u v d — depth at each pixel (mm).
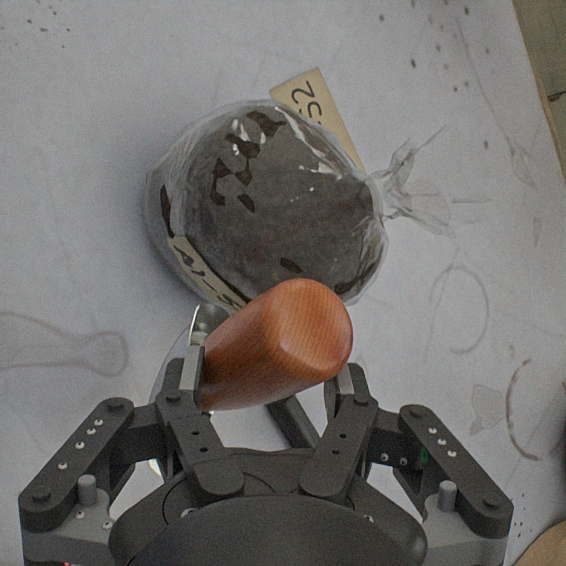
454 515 210
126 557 182
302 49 510
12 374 386
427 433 236
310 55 514
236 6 482
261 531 152
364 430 226
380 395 527
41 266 399
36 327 395
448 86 591
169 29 453
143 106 439
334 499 194
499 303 607
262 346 254
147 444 244
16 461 384
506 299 613
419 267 559
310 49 514
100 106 424
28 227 396
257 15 491
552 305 647
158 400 246
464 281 585
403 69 564
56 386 398
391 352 536
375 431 247
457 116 595
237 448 226
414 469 248
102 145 423
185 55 458
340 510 163
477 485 212
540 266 641
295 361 251
